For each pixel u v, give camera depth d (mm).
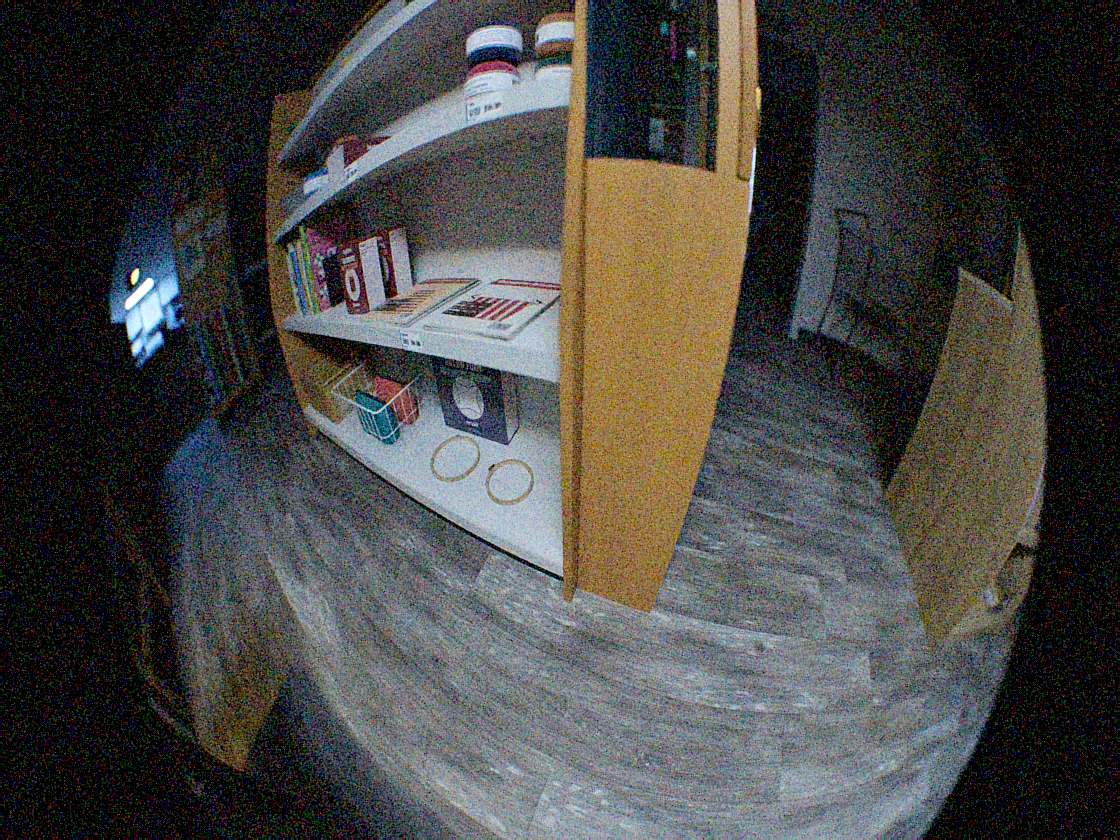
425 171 641
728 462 1019
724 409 1262
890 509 738
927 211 824
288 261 686
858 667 413
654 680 537
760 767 350
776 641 548
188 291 662
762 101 3084
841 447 1058
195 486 695
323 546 706
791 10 755
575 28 216
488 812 335
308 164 719
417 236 751
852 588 582
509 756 424
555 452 860
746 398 1335
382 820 261
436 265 776
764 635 567
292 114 528
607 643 606
